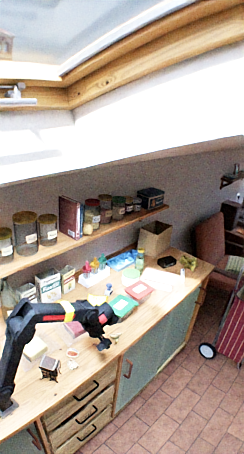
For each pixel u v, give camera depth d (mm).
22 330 711
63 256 1485
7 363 744
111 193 1606
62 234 1342
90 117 877
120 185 1643
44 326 1236
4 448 834
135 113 755
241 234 2931
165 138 715
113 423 1574
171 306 1441
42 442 1014
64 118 902
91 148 916
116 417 1616
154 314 1377
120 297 1378
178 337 2005
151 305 1440
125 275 1562
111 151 859
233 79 544
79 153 953
